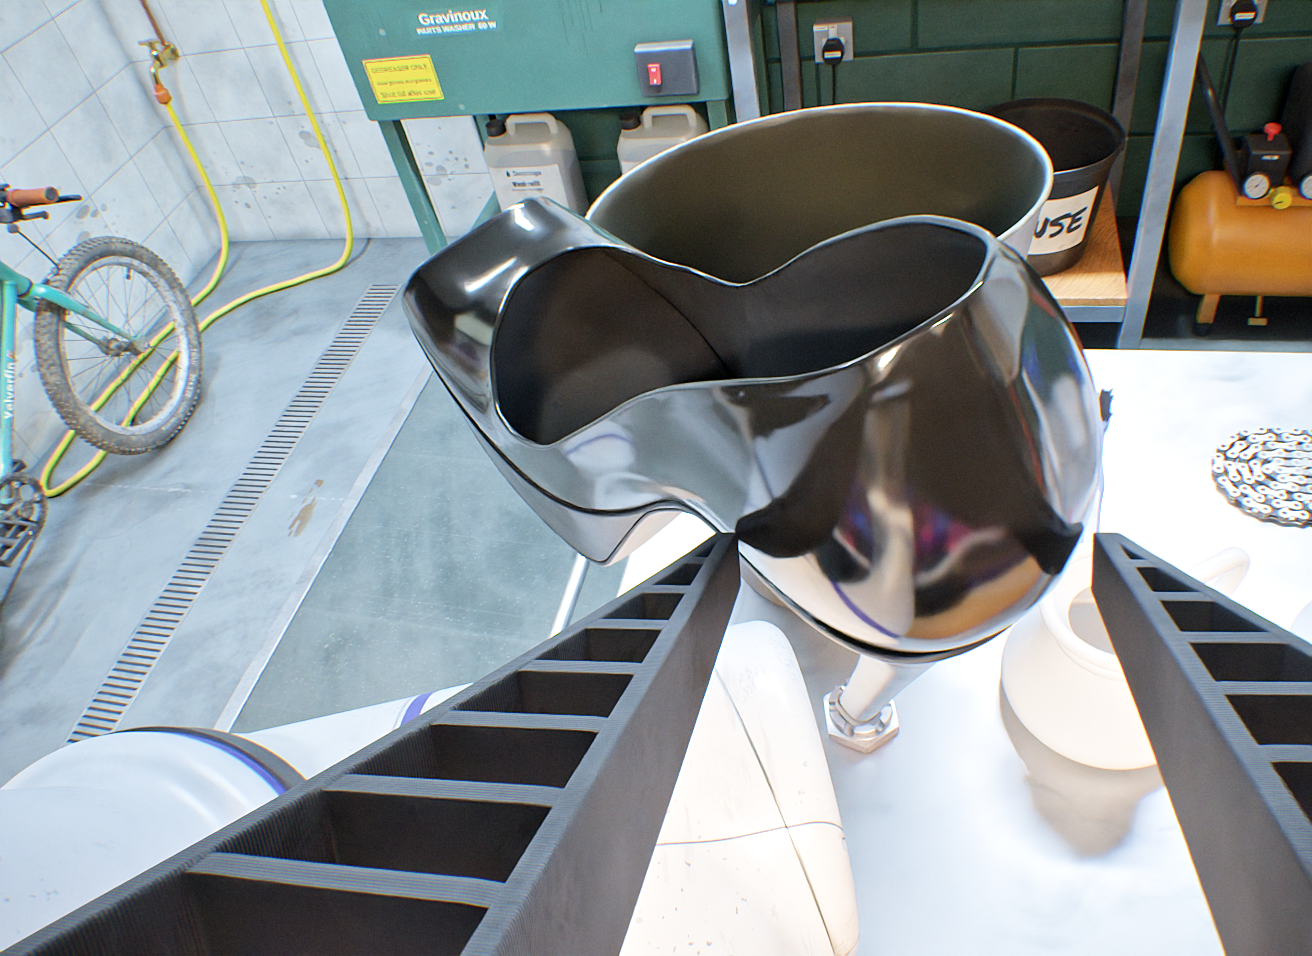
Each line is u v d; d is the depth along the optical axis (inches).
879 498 5.08
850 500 5.15
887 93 90.99
